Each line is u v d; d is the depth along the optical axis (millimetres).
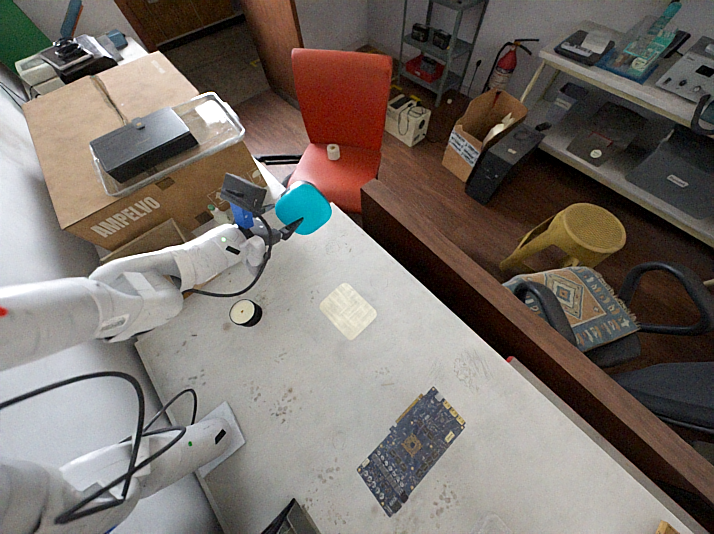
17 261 579
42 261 643
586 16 1505
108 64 995
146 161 672
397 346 674
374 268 778
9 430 364
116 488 304
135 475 340
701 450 1064
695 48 1063
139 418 312
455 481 545
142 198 690
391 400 617
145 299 275
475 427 589
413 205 1815
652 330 929
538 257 1610
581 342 936
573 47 1263
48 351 193
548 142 1687
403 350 669
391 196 840
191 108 820
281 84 2243
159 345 686
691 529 517
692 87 1094
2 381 398
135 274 293
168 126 702
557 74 1747
